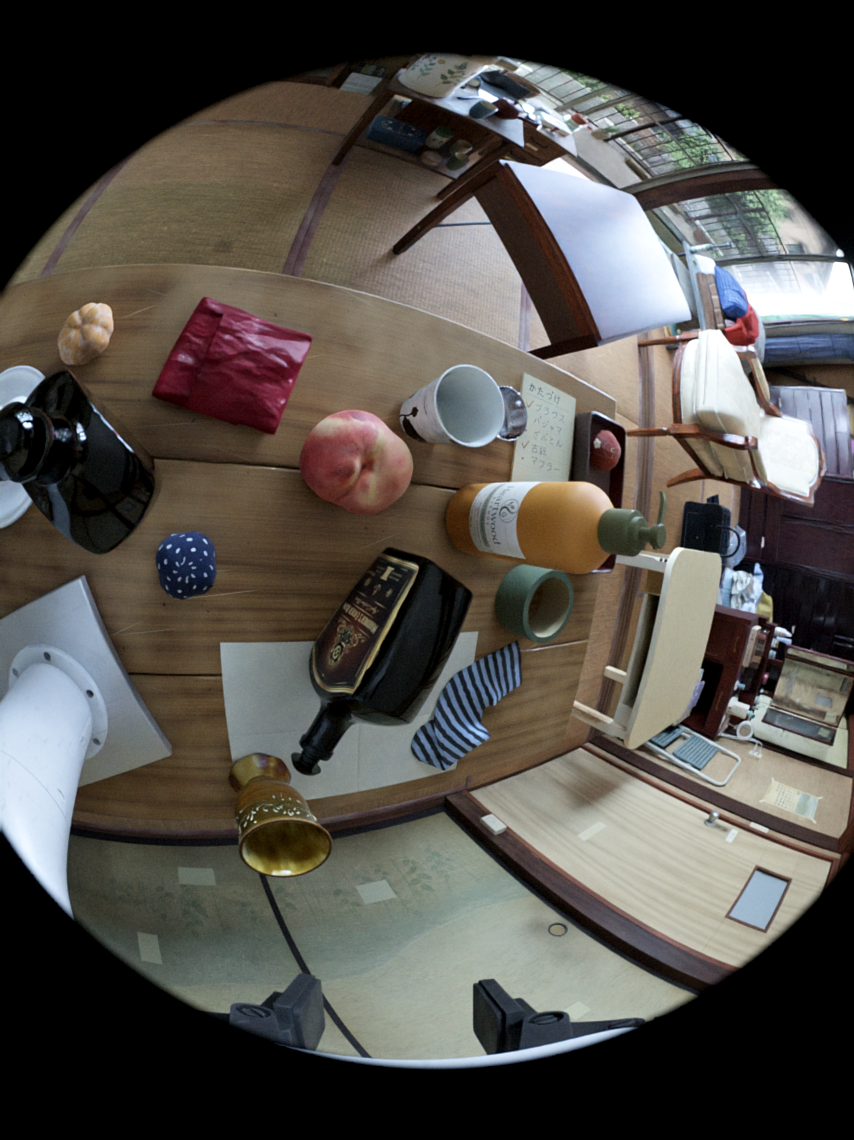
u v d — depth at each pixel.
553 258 0.665
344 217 0.888
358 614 0.330
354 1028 0.357
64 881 0.070
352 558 0.390
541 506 0.322
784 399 2.488
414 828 1.321
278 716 0.370
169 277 0.234
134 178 0.426
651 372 1.827
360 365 0.359
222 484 0.313
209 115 0.415
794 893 0.482
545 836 1.246
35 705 0.156
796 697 1.621
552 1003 0.456
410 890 0.978
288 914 0.766
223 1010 0.269
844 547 1.972
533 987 0.537
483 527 0.382
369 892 0.944
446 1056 0.269
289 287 0.302
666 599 1.138
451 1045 0.316
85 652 0.242
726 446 1.304
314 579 0.373
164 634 0.300
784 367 2.648
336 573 0.384
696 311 1.758
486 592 0.486
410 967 0.634
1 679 0.178
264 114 0.544
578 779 1.649
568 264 0.661
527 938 0.756
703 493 2.366
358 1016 0.409
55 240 0.356
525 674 0.550
